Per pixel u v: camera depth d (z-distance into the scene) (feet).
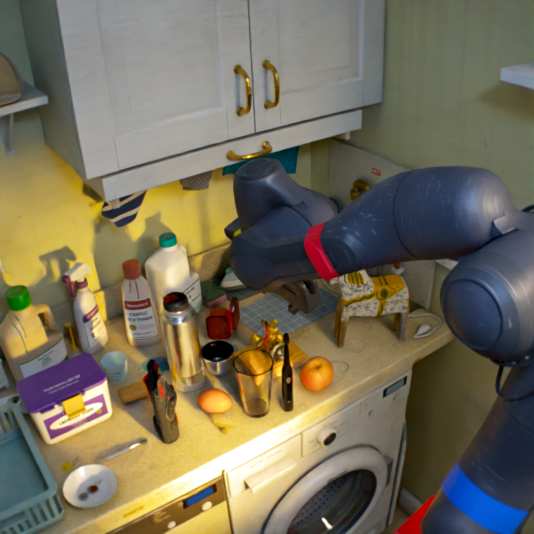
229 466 4.301
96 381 4.189
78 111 3.509
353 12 4.365
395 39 4.571
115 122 3.713
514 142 3.988
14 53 4.035
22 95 3.755
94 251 5.192
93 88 3.497
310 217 2.834
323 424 4.752
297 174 6.160
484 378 5.073
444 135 4.528
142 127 3.827
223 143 4.245
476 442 2.233
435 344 5.098
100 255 5.245
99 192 3.998
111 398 4.618
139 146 3.862
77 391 4.103
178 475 3.947
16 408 4.075
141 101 3.727
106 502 3.754
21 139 4.367
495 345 1.748
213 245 5.941
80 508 3.710
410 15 4.340
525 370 1.893
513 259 1.753
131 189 3.957
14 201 4.555
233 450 4.130
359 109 4.837
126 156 3.840
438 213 1.994
